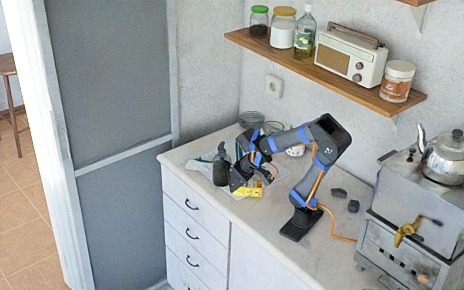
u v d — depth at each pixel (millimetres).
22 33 1712
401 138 1751
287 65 1770
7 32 3602
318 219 1754
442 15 1483
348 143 1492
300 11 1905
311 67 1751
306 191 1618
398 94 1543
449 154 1244
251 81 2278
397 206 1360
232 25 2146
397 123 1738
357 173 1970
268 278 1743
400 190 1333
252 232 1700
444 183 1276
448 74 1534
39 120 1905
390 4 1602
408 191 1314
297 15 1924
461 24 1449
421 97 1596
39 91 1853
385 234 1412
